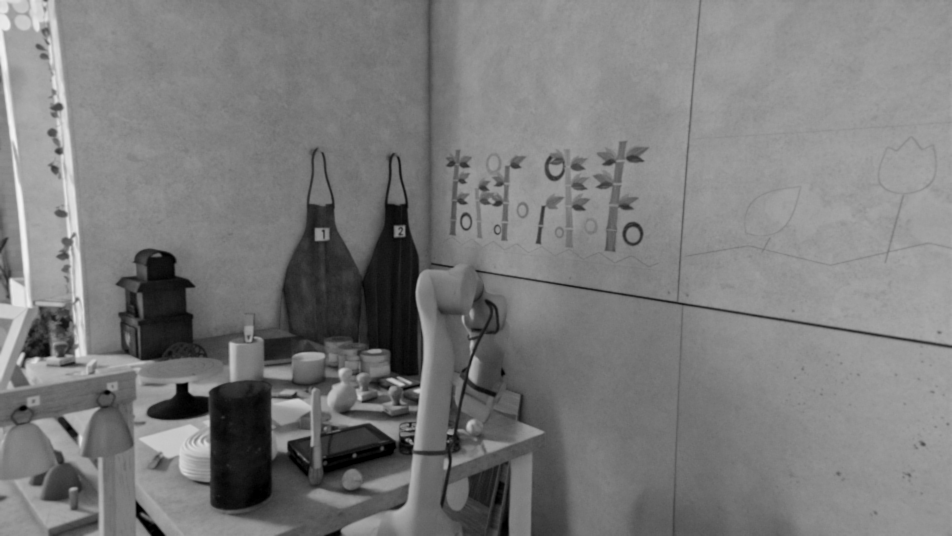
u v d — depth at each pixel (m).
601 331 2.291
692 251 2.001
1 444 0.832
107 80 2.085
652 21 2.050
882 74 1.616
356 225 2.723
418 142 2.893
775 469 1.881
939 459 1.603
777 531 1.896
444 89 2.818
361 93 2.675
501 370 1.317
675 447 2.111
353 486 1.175
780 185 1.798
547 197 2.422
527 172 2.488
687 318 2.039
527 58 2.446
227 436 1.094
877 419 1.685
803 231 1.764
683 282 2.031
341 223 2.675
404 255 2.838
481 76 2.639
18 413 0.871
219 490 1.110
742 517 1.967
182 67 2.219
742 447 1.946
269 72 2.413
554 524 2.539
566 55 2.308
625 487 2.271
